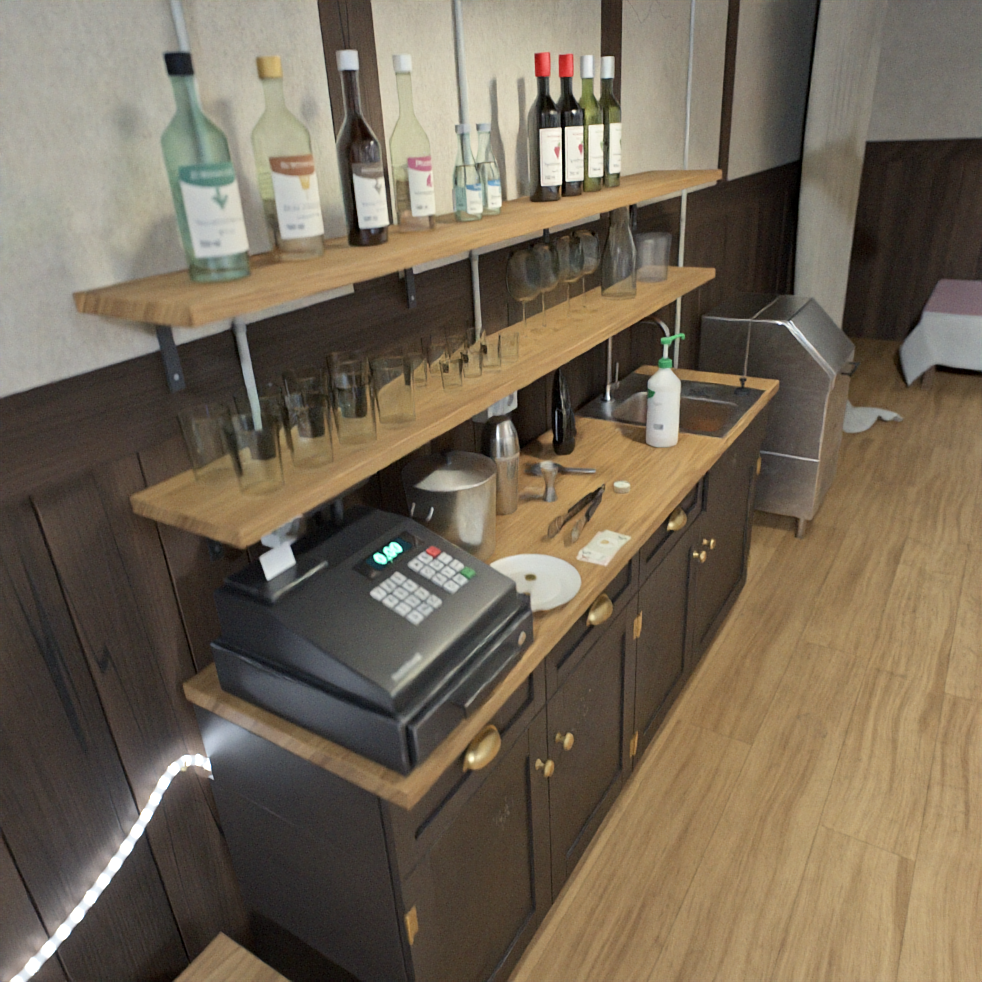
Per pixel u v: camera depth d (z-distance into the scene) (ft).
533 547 5.447
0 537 3.388
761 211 12.526
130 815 4.256
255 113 4.077
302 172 3.665
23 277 3.263
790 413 10.408
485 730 4.326
